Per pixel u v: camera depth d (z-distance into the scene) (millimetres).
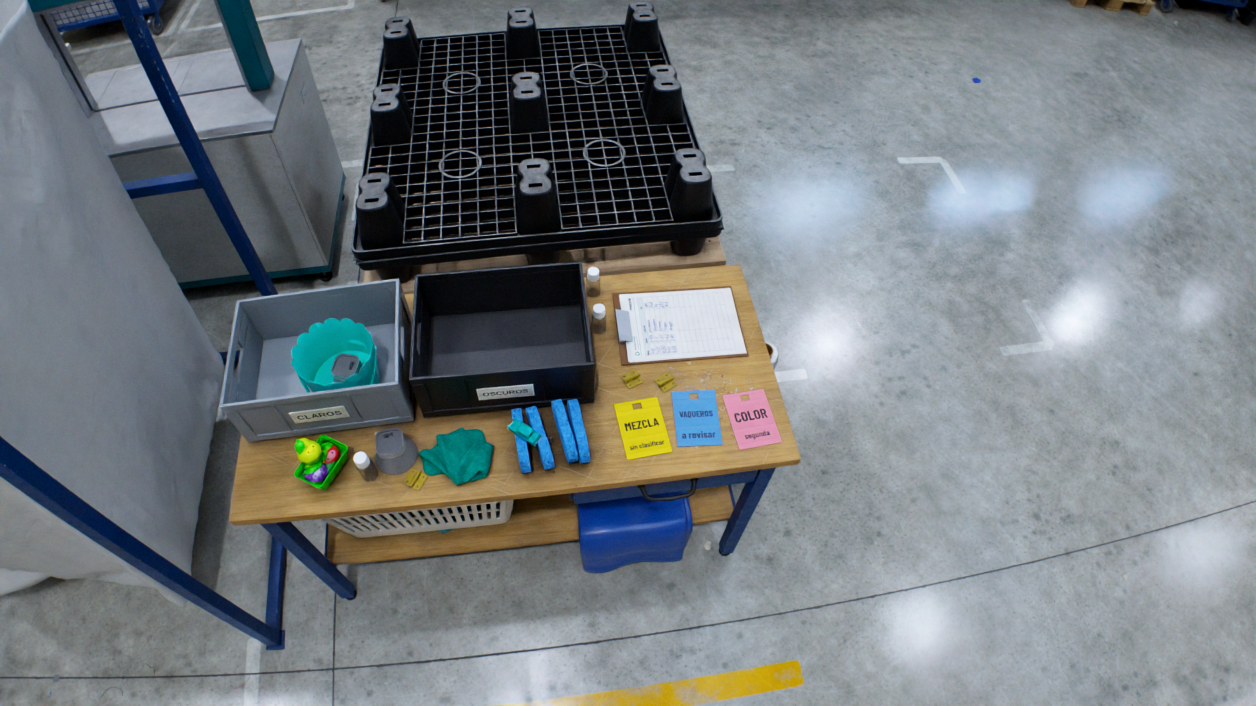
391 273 1980
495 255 1951
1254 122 4041
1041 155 3543
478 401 1588
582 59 2458
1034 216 3249
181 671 1908
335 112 3458
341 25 3963
